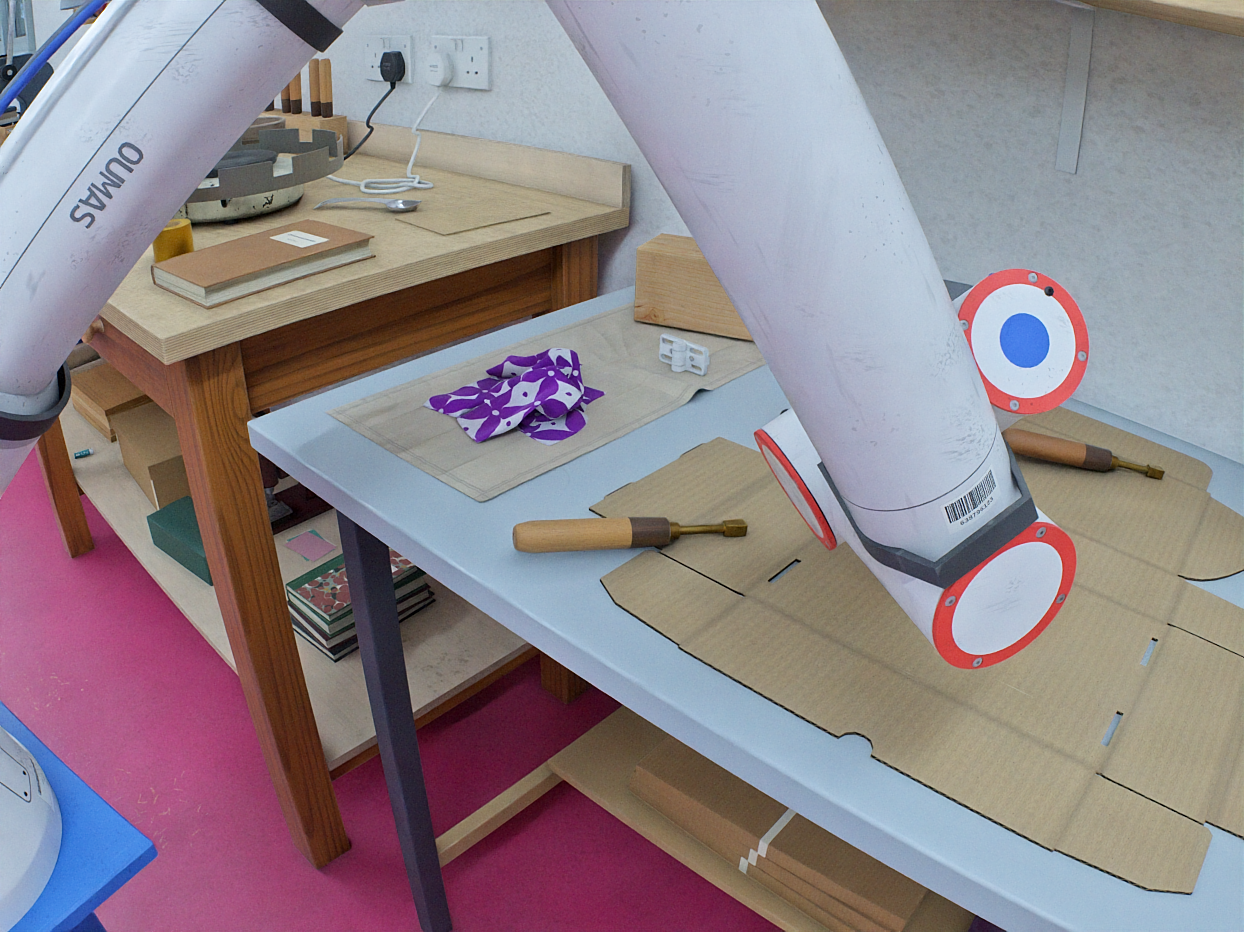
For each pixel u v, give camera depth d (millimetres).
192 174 361
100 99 315
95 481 1881
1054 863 418
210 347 860
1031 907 396
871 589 629
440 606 1559
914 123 949
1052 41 803
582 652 578
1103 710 514
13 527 2049
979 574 373
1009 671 551
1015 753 488
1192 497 744
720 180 278
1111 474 779
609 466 779
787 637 583
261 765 1463
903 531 372
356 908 1227
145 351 972
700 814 1104
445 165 1466
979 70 872
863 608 610
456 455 788
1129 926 376
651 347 1008
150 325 845
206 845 1297
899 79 940
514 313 1237
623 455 796
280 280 946
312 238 1011
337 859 1305
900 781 477
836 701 531
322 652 1437
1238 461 815
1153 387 862
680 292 1030
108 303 918
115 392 2083
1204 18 533
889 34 925
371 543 859
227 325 867
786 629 590
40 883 343
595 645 579
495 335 1033
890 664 560
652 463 785
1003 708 521
